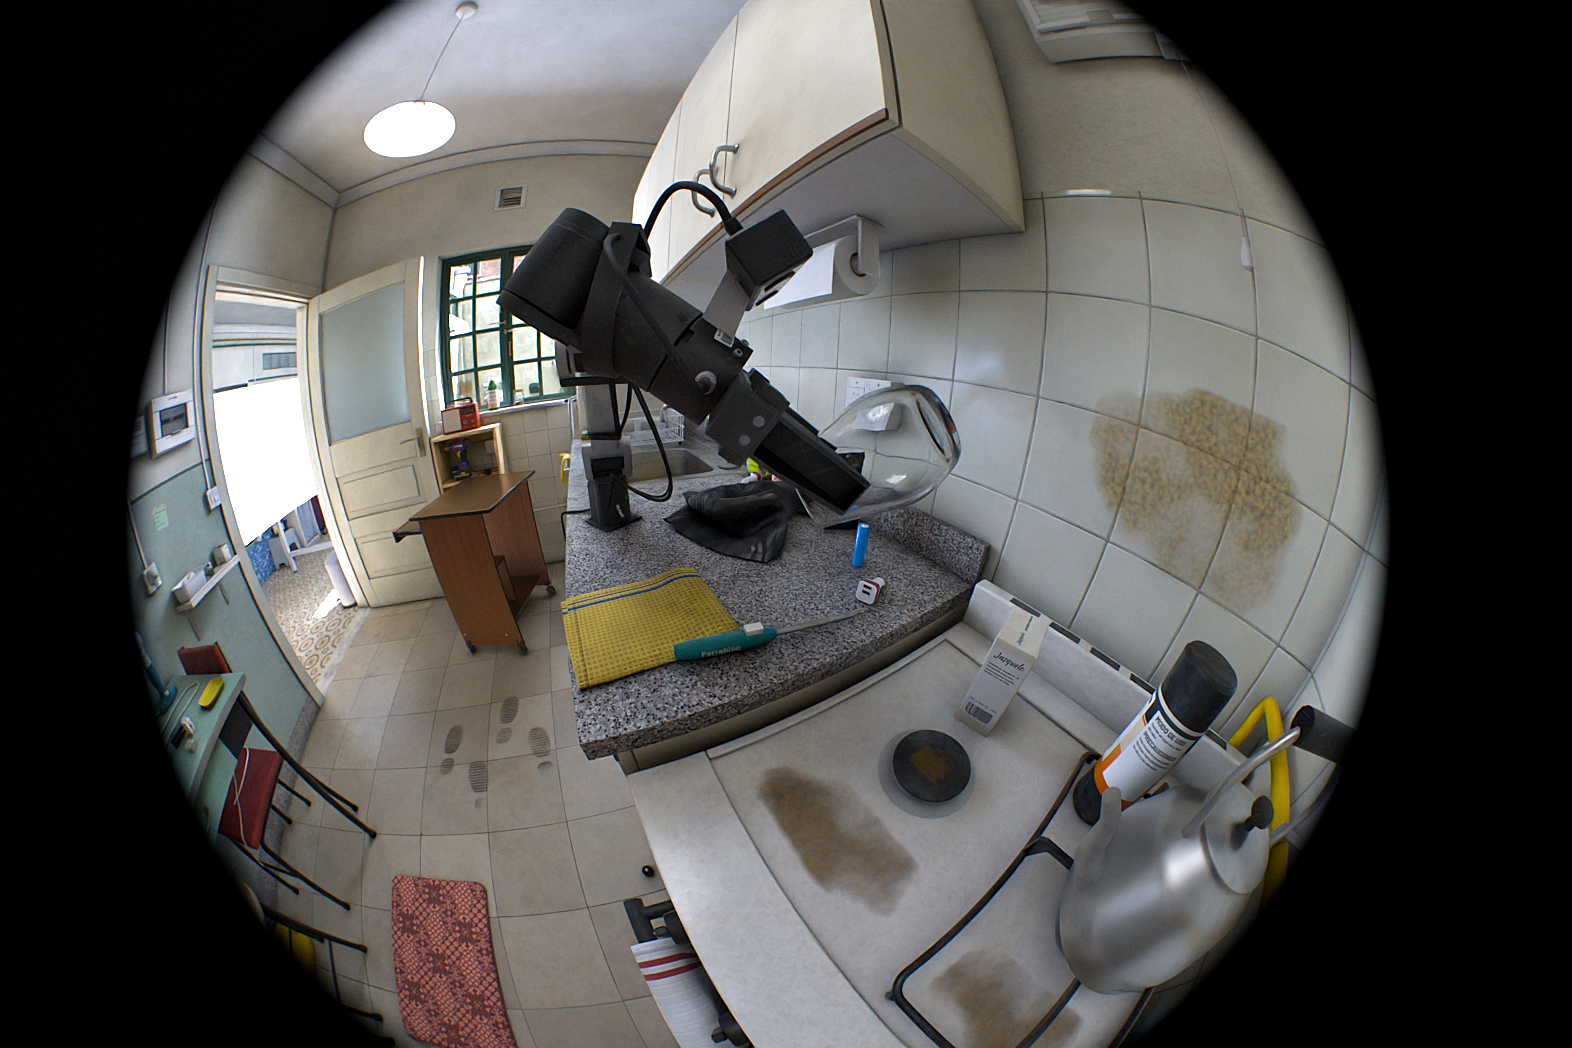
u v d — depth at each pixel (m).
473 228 1.140
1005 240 0.326
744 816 0.244
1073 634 0.332
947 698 0.359
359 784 0.521
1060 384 0.335
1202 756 0.119
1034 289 0.321
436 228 1.003
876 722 0.338
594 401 0.488
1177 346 0.171
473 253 1.265
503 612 1.299
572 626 0.385
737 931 0.145
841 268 0.440
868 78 0.150
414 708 0.955
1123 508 0.286
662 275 0.830
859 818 0.238
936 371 0.515
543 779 0.886
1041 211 0.257
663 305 0.161
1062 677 0.329
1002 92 0.173
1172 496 0.221
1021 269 0.326
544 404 1.797
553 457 1.976
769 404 0.145
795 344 0.851
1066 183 0.201
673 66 0.668
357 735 0.692
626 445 0.599
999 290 0.370
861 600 0.469
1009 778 0.246
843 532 0.674
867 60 0.136
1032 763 0.254
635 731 0.276
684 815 0.236
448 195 0.932
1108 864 0.079
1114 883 0.062
